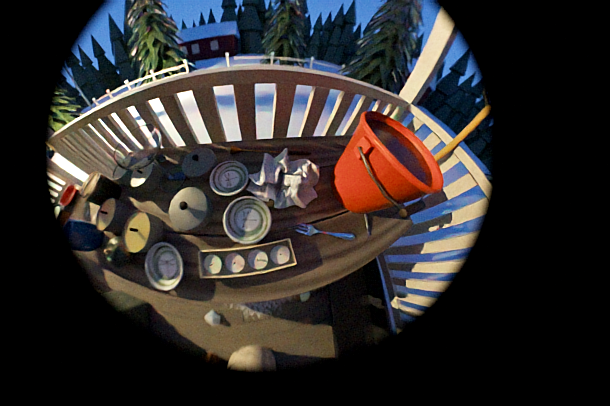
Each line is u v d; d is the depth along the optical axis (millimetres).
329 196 253
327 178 287
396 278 281
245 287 123
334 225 205
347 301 346
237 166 283
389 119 196
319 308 352
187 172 241
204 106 310
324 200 246
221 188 244
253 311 351
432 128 256
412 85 306
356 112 417
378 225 192
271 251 162
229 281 127
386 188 122
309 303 387
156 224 153
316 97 345
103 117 183
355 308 293
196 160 260
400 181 100
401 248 343
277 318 320
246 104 334
